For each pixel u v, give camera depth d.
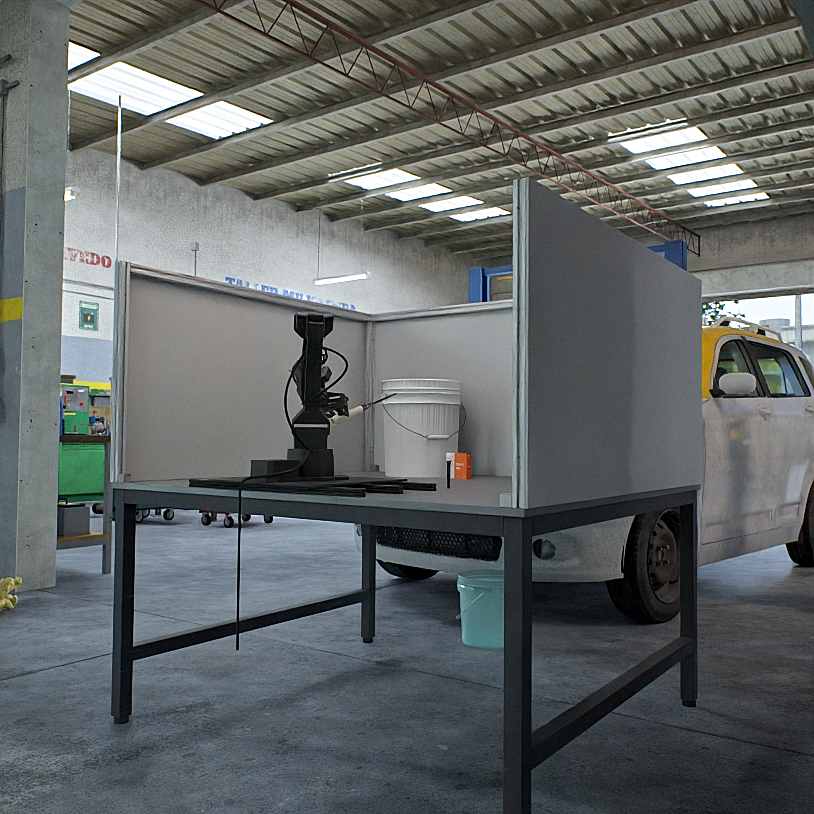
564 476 1.727
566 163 12.444
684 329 2.458
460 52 8.456
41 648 3.185
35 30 4.457
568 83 9.189
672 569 3.829
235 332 2.803
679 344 2.414
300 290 14.697
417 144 11.370
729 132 11.272
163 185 12.230
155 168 11.794
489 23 7.858
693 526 2.561
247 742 2.220
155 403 2.525
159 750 2.158
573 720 1.788
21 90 4.480
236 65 8.618
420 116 10.271
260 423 2.895
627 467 2.039
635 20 7.533
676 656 2.399
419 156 11.826
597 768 2.064
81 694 2.621
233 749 2.169
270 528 7.501
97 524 7.715
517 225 1.619
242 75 8.896
